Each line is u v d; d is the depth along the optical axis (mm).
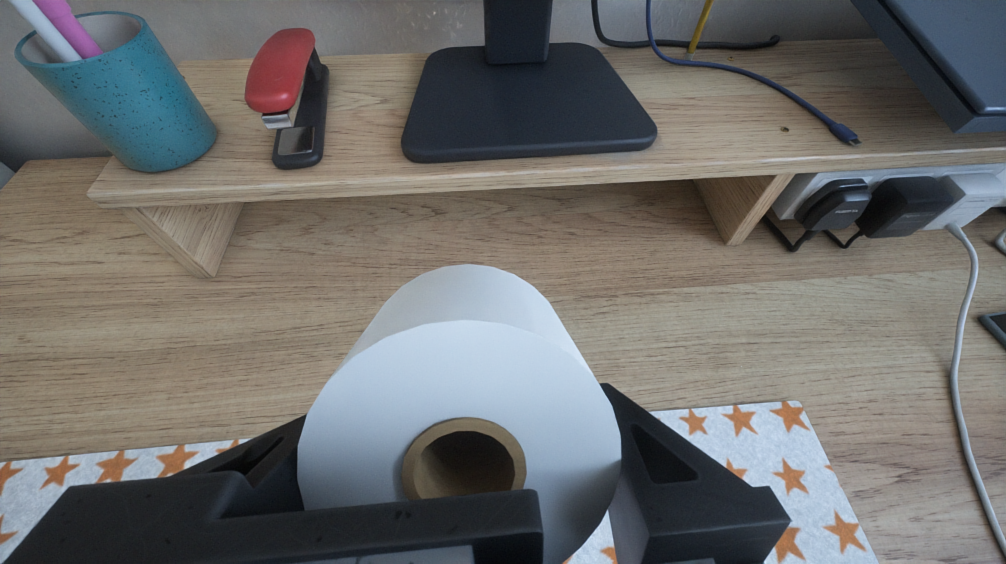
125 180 307
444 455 121
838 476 308
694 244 436
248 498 78
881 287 407
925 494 302
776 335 375
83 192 470
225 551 64
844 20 475
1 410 329
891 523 291
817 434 325
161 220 342
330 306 387
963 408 339
